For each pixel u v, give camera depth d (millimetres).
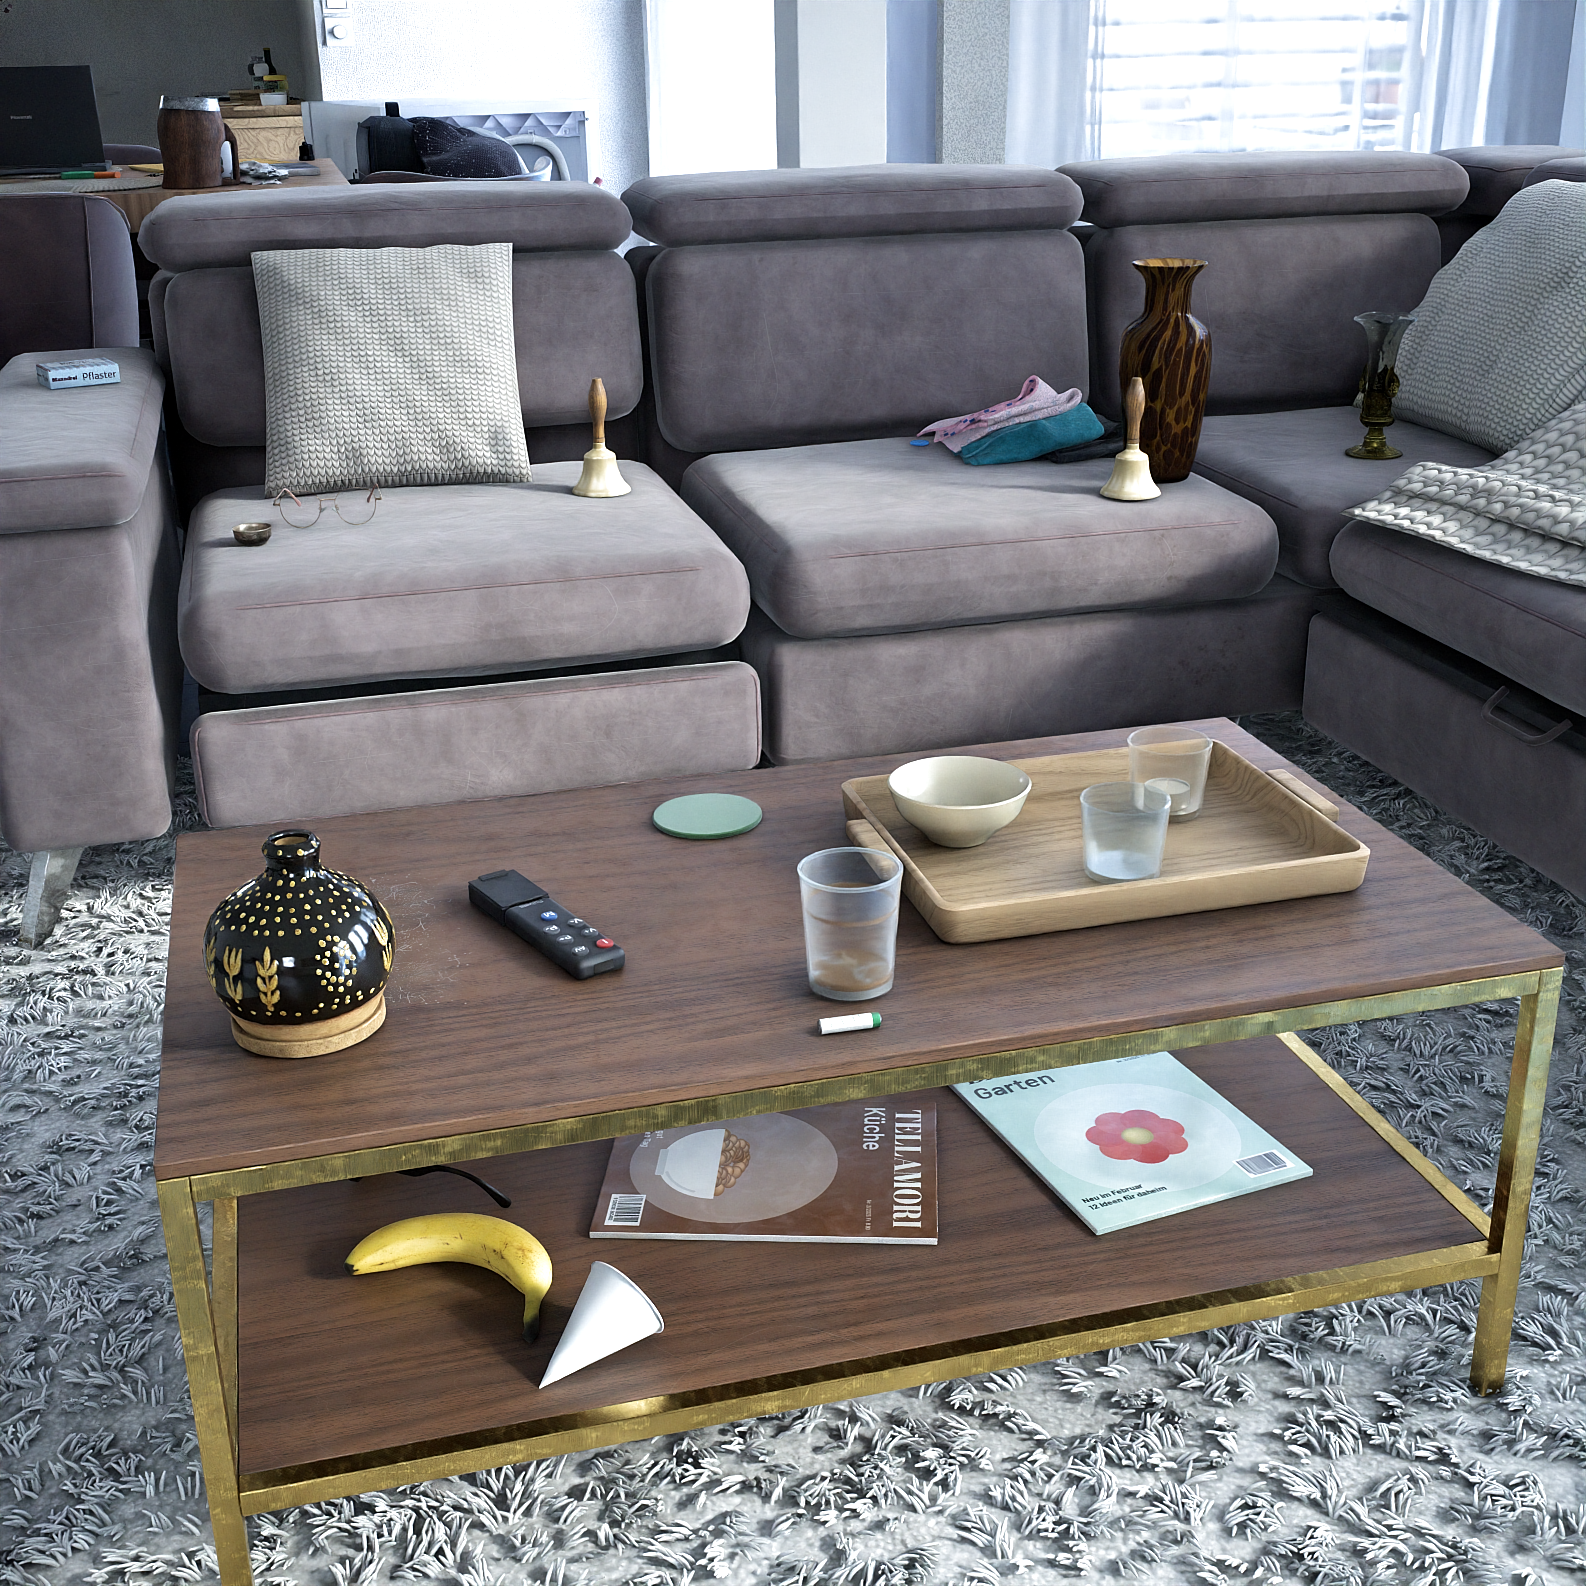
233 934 1288
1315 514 2685
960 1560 1423
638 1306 1404
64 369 2653
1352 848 1543
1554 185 3052
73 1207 1871
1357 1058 2081
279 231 2859
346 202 2895
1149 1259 1525
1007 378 3170
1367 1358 1629
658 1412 1366
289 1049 1311
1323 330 3296
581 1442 1356
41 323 3568
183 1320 1239
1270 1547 1423
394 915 1526
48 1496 1501
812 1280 1507
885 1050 1313
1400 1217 1572
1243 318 3256
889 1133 1692
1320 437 3014
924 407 3149
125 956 2360
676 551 2478
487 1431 1351
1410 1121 1973
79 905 2503
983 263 3129
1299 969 1414
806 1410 1572
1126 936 1470
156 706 2362
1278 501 2759
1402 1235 1549
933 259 3107
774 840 1653
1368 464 2843
